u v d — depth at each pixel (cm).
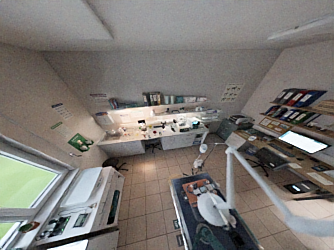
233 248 83.4
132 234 134.3
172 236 131.1
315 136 161.6
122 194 180.3
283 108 184.5
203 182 124.5
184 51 151.4
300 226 30.5
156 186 190.7
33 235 83.1
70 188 125.1
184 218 102.0
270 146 194.7
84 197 112.8
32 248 82.6
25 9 50.1
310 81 155.1
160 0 48.1
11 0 44.1
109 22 65.5
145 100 179.4
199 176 142.7
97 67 146.6
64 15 47.4
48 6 41.1
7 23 61.5
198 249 83.7
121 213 155.3
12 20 58.7
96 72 151.0
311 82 154.4
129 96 189.6
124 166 236.1
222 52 161.9
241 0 50.6
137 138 216.3
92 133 196.1
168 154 265.6
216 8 56.1
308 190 155.6
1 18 56.3
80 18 50.4
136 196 176.3
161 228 138.4
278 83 192.3
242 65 184.4
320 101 136.1
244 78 205.9
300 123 168.6
